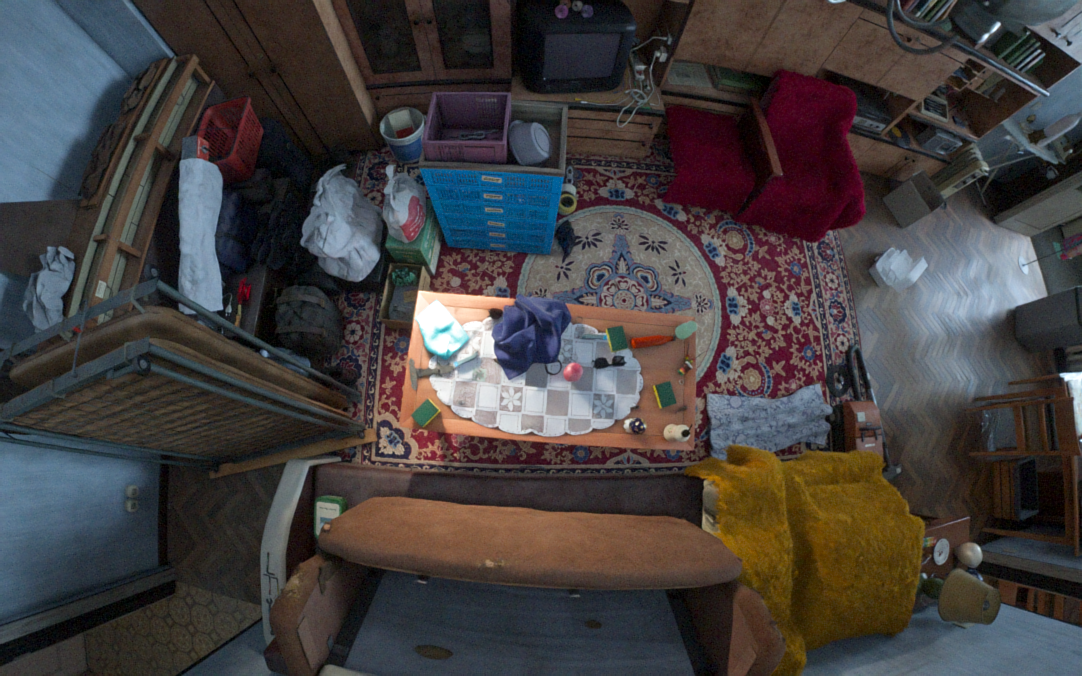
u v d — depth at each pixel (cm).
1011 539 166.7
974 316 223.5
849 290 225.2
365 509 131.4
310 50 158.0
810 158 197.0
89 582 124.9
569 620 123.5
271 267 172.5
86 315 75.3
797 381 210.9
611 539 120.1
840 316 220.8
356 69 189.5
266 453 194.8
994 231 245.0
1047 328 187.6
